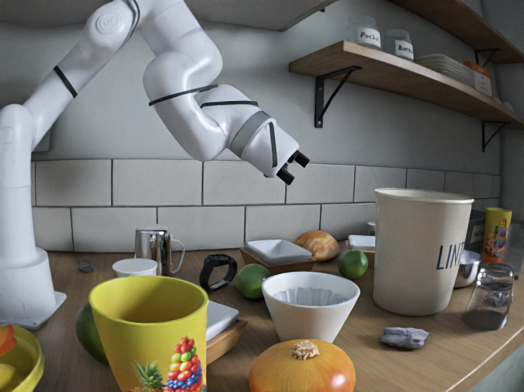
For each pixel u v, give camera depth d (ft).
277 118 2.668
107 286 0.701
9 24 1.642
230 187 2.541
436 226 1.385
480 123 3.876
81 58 1.381
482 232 2.377
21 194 1.054
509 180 4.082
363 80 2.744
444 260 1.412
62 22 1.765
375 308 1.600
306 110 2.765
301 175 2.772
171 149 2.358
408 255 1.452
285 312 1.088
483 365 0.926
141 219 2.290
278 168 1.626
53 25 1.768
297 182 2.764
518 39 3.475
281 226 2.749
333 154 2.914
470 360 0.973
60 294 1.343
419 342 1.154
